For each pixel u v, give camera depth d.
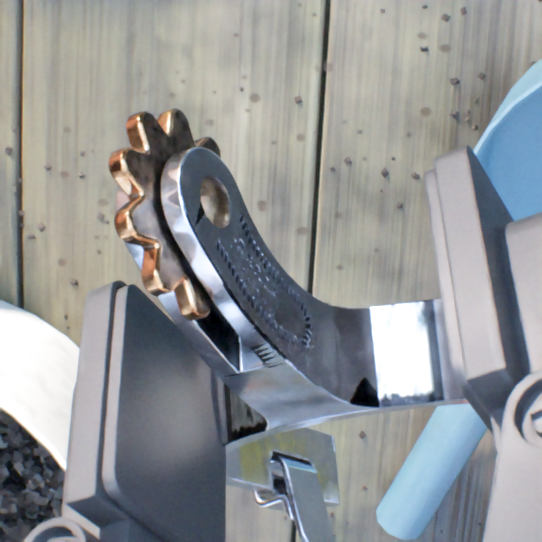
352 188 0.424
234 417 0.190
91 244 0.439
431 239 0.426
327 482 0.259
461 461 0.421
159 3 0.411
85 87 0.422
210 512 0.181
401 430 0.449
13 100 0.426
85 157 0.429
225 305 0.157
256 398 0.173
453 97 0.411
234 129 0.421
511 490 0.131
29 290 0.446
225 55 0.414
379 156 0.419
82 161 0.430
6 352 0.399
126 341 0.176
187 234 0.152
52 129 0.427
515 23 0.401
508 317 0.149
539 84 0.346
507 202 0.417
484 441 0.447
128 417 0.169
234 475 0.224
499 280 0.152
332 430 0.451
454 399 0.174
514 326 0.151
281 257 0.433
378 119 0.416
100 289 0.184
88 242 0.438
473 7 0.401
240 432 0.188
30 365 0.402
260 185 0.426
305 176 0.424
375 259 0.430
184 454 0.180
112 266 0.440
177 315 0.161
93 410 0.168
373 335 0.179
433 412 0.445
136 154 0.152
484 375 0.139
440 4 0.402
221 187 0.158
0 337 0.409
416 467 0.427
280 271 0.168
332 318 0.176
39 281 0.445
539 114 0.396
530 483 0.130
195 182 0.155
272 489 0.237
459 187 0.159
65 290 0.445
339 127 0.418
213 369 0.167
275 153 0.423
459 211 0.156
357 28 0.407
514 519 0.128
